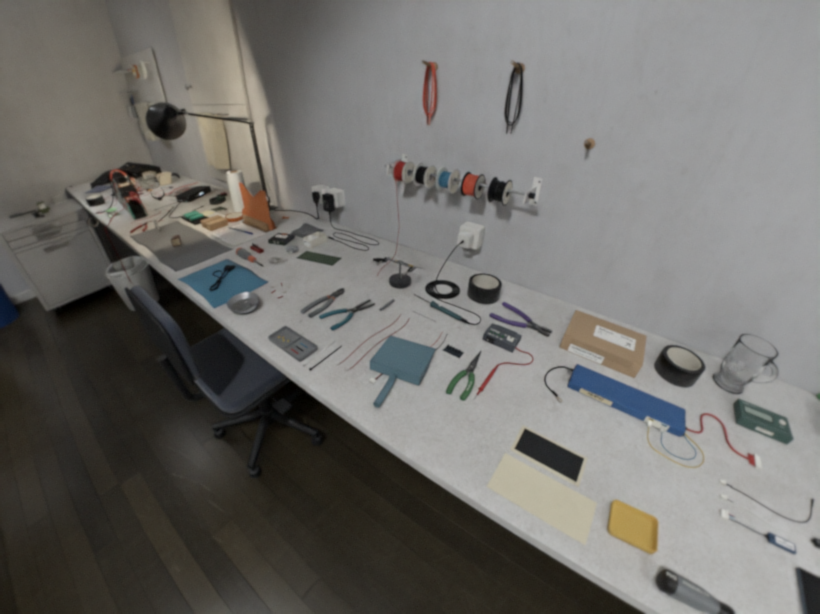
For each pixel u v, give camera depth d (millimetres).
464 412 654
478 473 546
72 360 1681
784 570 386
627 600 392
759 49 499
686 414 634
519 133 850
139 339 1858
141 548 968
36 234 1757
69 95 1985
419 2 829
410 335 849
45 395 1464
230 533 1040
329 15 1007
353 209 1373
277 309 931
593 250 873
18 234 1682
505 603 893
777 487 490
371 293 1007
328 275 1093
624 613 849
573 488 518
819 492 474
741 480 507
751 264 656
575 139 775
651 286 817
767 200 591
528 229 962
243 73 1386
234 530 1049
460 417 644
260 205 1352
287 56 1197
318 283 1050
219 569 944
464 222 1085
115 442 1291
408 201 1183
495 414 649
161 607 840
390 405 666
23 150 1890
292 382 1638
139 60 1930
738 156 592
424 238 1218
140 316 923
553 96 758
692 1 525
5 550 898
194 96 1696
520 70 754
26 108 1825
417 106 988
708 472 525
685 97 604
